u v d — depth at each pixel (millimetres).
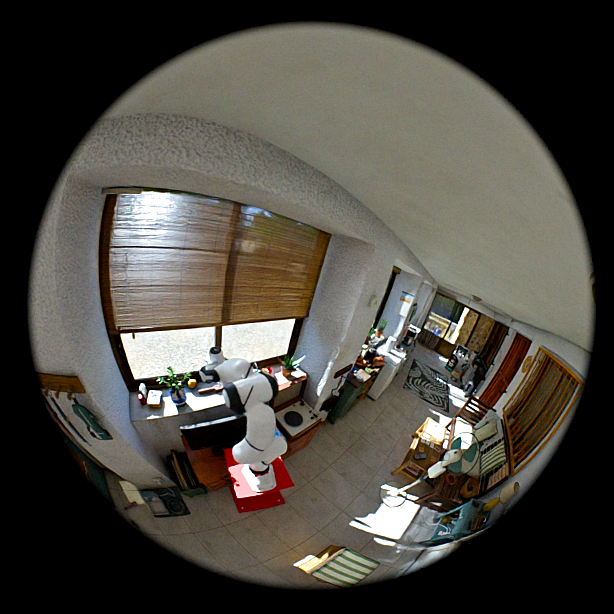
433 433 1481
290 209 712
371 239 999
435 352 5308
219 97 146
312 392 1545
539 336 997
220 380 653
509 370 1804
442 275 2378
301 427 1203
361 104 169
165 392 830
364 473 1300
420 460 1116
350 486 1132
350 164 449
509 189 150
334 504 911
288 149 426
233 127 290
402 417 2251
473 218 401
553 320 426
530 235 201
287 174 491
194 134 236
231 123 268
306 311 1467
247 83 119
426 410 2437
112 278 415
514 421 820
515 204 171
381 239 1084
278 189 499
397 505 816
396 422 2139
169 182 379
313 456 1471
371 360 2331
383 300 2925
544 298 388
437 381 3453
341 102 177
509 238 324
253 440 492
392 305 2884
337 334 1326
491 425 1100
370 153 349
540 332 991
